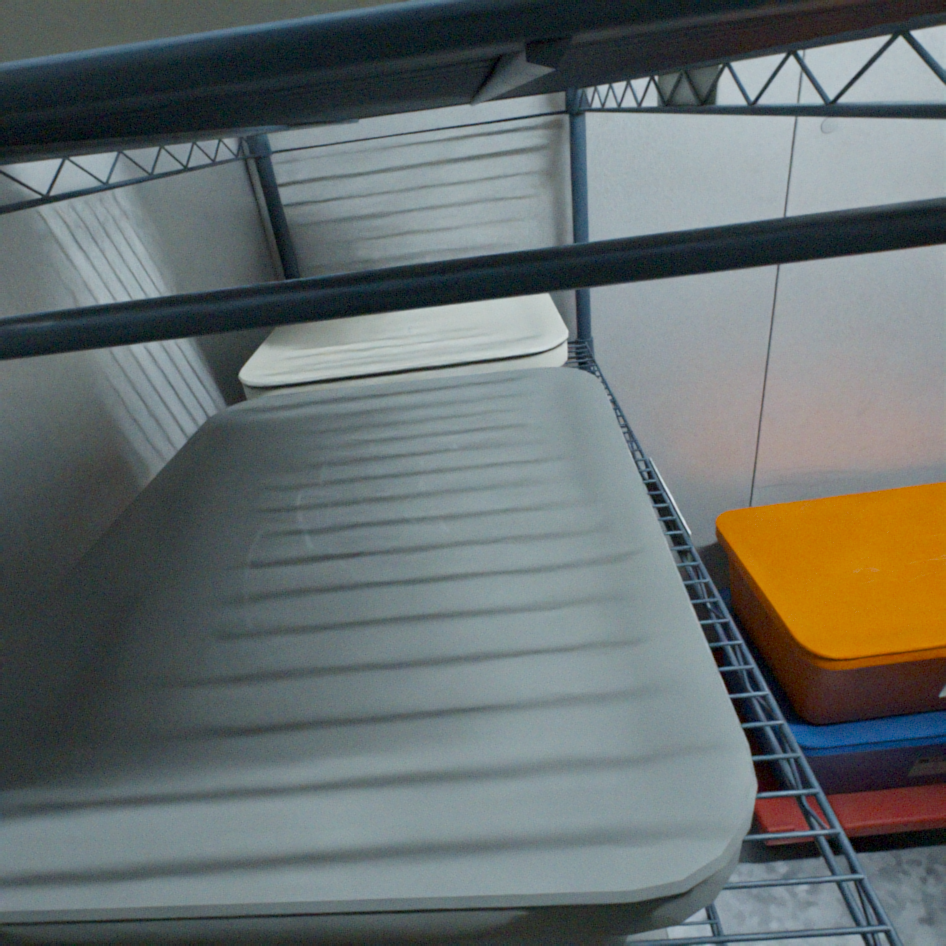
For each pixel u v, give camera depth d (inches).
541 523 14.77
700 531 53.54
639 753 9.37
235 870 8.45
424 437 19.46
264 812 9.27
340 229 41.28
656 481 26.91
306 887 8.15
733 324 44.64
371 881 8.11
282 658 11.98
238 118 11.09
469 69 6.76
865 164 39.60
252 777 9.82
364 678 11.30
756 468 50.52
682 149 39.10
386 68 2.88
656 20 2.73
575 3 2.67
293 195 40.24
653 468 27.99
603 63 9.15
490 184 40.01
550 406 20.29
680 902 7.97
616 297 43.63
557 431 18.71
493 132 38.56
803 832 13.88
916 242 3.16
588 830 8.34
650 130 38.57
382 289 3.26
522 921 8.11
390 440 19.56
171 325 3.35
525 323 28.17
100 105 2.91
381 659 11.65
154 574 14.87
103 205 23.84
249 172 39.57
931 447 49.67
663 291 43.45
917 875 45.05
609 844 8.16
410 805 9.09
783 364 46.16
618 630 11.54
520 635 11.75
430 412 21.04
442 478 17.14
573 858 8.06
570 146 37.47
